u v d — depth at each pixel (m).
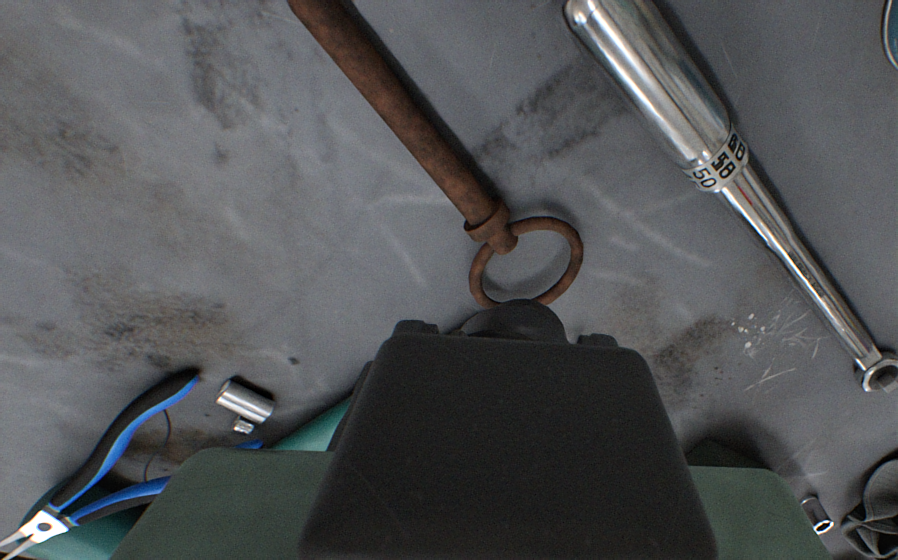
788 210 0.341
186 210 0.268
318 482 0.075
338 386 0.355
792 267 0.342
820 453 0.523
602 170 0.299
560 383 0.062
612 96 0.276
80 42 0.220
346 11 0.231
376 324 0.331
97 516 0.325
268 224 0.281
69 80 0.227
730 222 0.338
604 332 0.373
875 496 0.566
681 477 0.051
